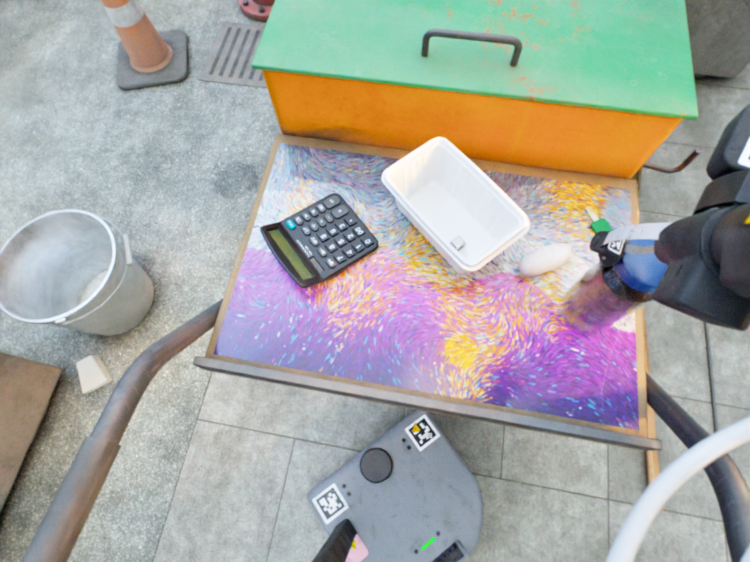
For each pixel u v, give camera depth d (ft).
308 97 2.102
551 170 2.244
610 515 3.597
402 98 2.001
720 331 4.131
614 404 1.811
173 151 5.093
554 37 1.971
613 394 1.826
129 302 3.967
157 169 5.006
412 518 3.162
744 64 4.935
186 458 3.855
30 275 3.880
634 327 1.928
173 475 3.805
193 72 5.543
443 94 1.936
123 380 1.498
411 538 3.116
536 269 1.956
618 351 1.891
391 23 2.033
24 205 4.879
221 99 5.364
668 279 0.928
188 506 3.712
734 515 1.298
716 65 5.007
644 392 1.826
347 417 3.943
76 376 4.150
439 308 1.986
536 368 1.874
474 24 2.015
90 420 3.996
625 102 1.823
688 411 3.877
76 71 5.610
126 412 1.459
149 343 4.249
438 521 3.151
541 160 2.216
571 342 1.911
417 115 2.083
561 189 2.198
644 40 1.949
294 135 2.387
